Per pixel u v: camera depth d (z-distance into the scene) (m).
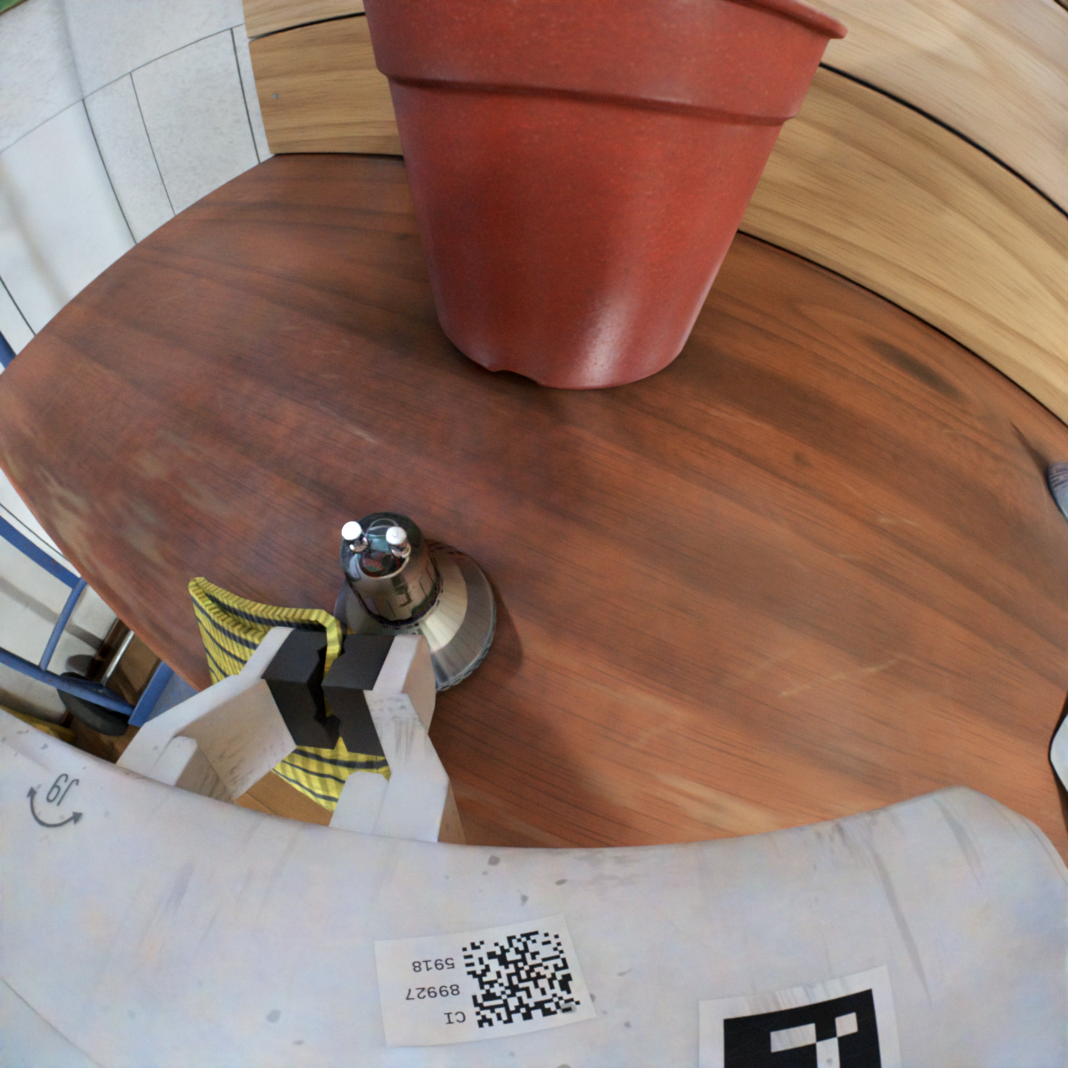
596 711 0.139
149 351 0.212
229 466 0.175
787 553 0.167
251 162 0.404
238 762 0.072
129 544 0.156
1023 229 0.164
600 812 0.124
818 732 0.135
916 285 0.245
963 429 0.212
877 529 0.174
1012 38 0.072
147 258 0.270
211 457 0.177
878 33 0.127
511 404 0.194
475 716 0.137
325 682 0.076
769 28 0.067
